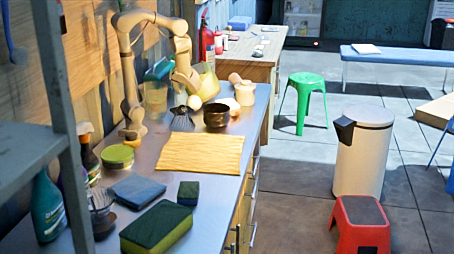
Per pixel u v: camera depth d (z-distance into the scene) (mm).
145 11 1628
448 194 2896
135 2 1941
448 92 4641
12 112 1192
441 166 3230
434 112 3879
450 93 4310
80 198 839
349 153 2642
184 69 1819
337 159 2768
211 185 1442
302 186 2980
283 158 3332
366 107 2690
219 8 3734
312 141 3594
